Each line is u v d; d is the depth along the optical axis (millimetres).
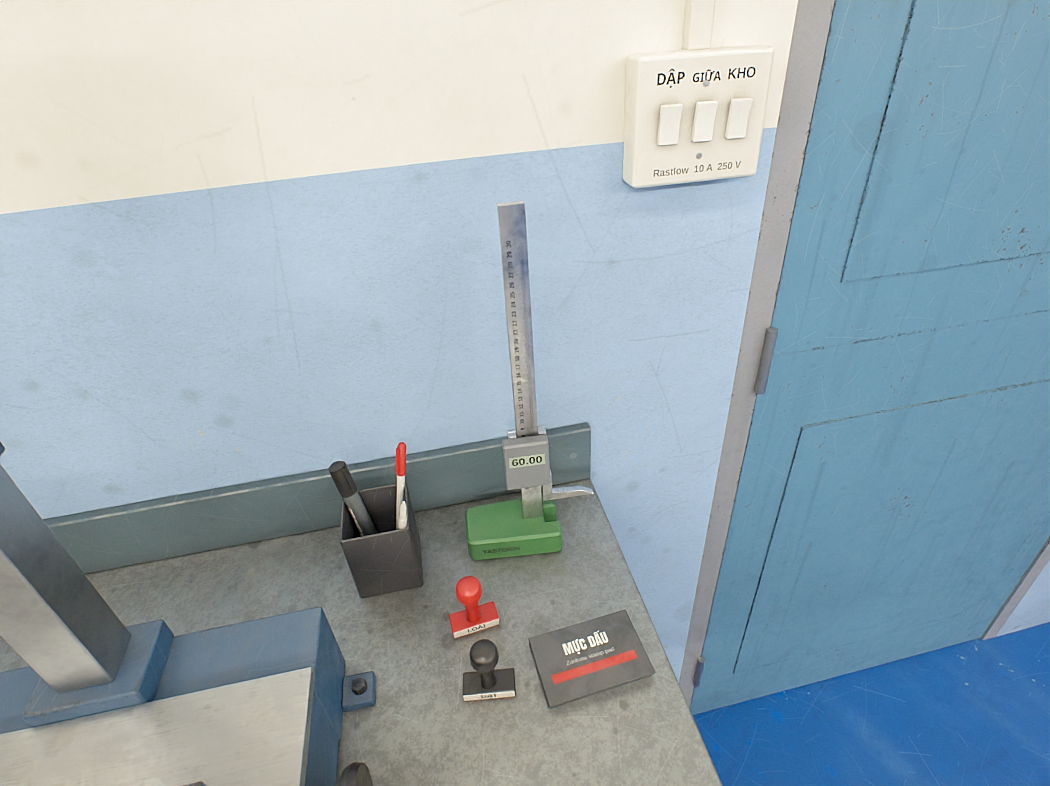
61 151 483
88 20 440
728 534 985
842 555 1095
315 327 620
